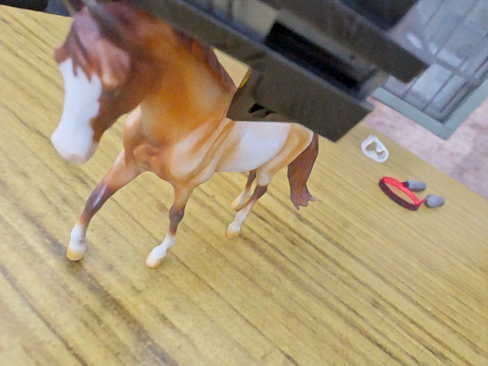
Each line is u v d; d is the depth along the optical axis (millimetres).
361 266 303
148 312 168
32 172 208
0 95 258
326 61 80
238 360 170
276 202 326
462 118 1309
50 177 212
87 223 161
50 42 388
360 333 229
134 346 151
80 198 210
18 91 275
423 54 66
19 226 173
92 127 86
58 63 77
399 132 1448
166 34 85
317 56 79
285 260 257
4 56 311
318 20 62
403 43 63
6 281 148
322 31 64
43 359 131
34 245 169
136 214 222
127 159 150
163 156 134
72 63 75
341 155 572
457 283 370
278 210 315
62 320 146
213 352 167
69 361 134
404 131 1436
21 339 133
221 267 219
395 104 1413
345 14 60
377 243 357
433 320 285
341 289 260
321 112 82
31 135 237
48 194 200
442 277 365
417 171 769
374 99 1456
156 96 107
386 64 67
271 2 66
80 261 174
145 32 80
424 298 309
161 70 97
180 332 168
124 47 75
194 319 178
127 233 205
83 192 215
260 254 249
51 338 138
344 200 413
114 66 76
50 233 179
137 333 157
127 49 76
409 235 420
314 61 81
